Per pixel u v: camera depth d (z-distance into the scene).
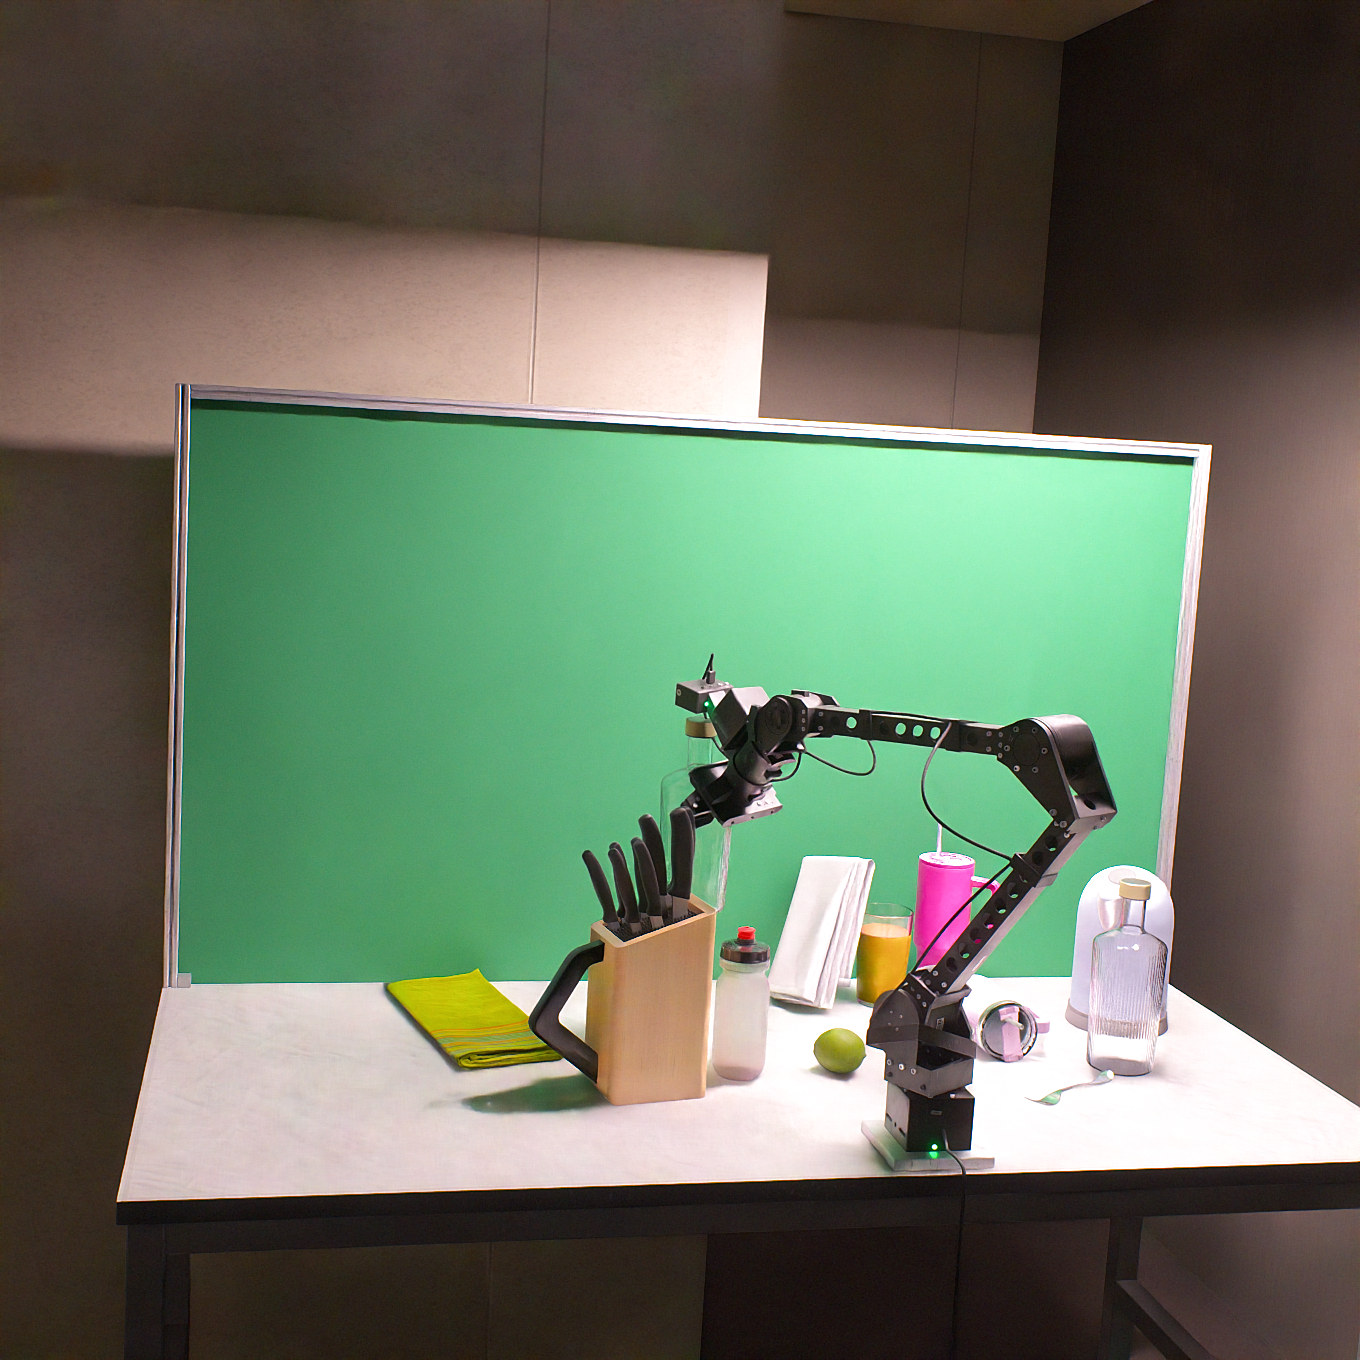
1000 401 4.459
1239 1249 3.451
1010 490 2.893
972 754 2.941
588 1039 2.407
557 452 2.735
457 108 2.781
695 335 2.908
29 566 2.736
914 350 4.394
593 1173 2.119
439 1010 2.631
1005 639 2.926
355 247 2.776
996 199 4.387
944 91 4.323
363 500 2.685
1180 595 2.979
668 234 2.877
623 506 2.767
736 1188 2.121
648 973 2.325
